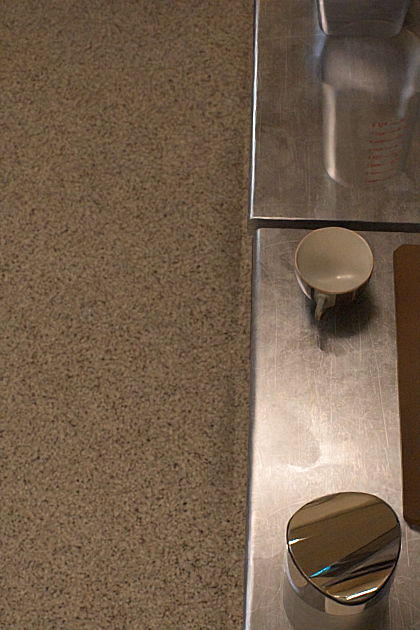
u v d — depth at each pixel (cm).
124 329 278.3
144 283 284.8
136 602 245.1
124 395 269.6
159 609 244.3
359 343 167.8
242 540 251.8
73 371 272.7
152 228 292.9
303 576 134.9
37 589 246.5
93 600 245.3
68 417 266.8
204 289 283.8
